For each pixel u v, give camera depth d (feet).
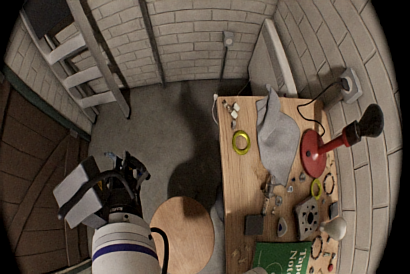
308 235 1.025
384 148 0.515
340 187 1.155
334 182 1.183
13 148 1.100
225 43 2.957
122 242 0.466
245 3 2.225
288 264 1.018
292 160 1.274
